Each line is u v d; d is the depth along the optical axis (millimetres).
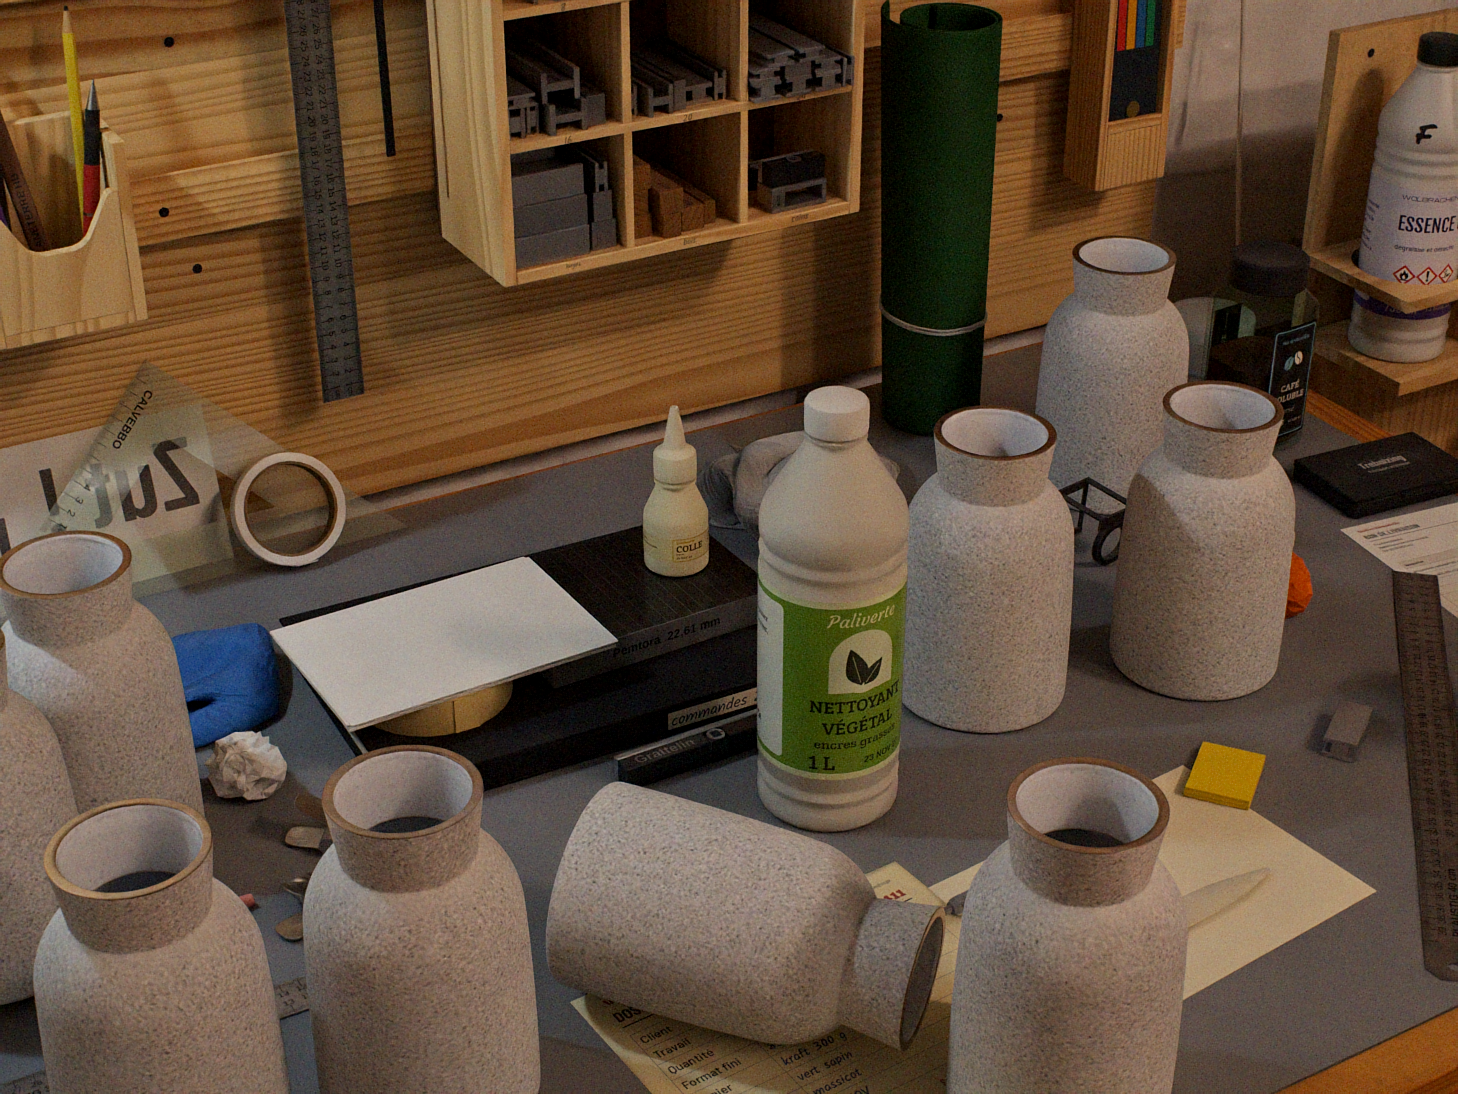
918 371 1662
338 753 1324
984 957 986
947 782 1296
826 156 1558
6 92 1347
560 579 1414
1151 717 1354
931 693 1336
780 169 1516
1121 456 1552
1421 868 1220
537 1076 1062
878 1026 1050
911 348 1655
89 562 1198
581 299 1623
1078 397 1542
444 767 1013
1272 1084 1074
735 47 1454
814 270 1719
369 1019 988
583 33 1448
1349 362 1735
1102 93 1707
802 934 1044
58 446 1463
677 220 1485
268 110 1438
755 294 1700
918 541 1305
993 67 1559
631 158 1443
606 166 1445
